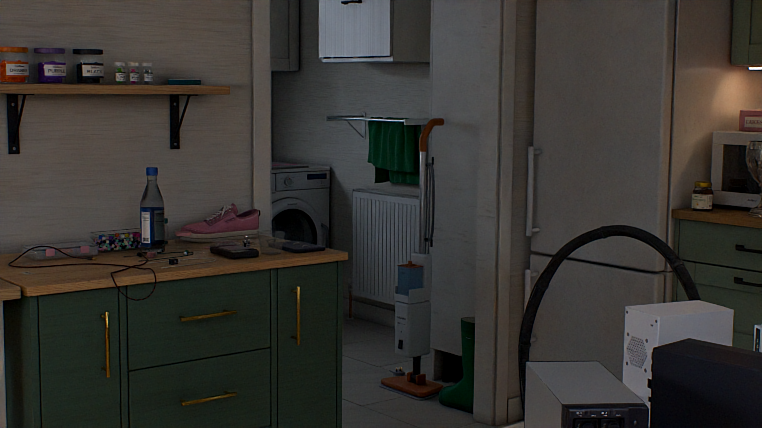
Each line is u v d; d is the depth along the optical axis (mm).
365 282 6004
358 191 6016
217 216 3265
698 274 3738
